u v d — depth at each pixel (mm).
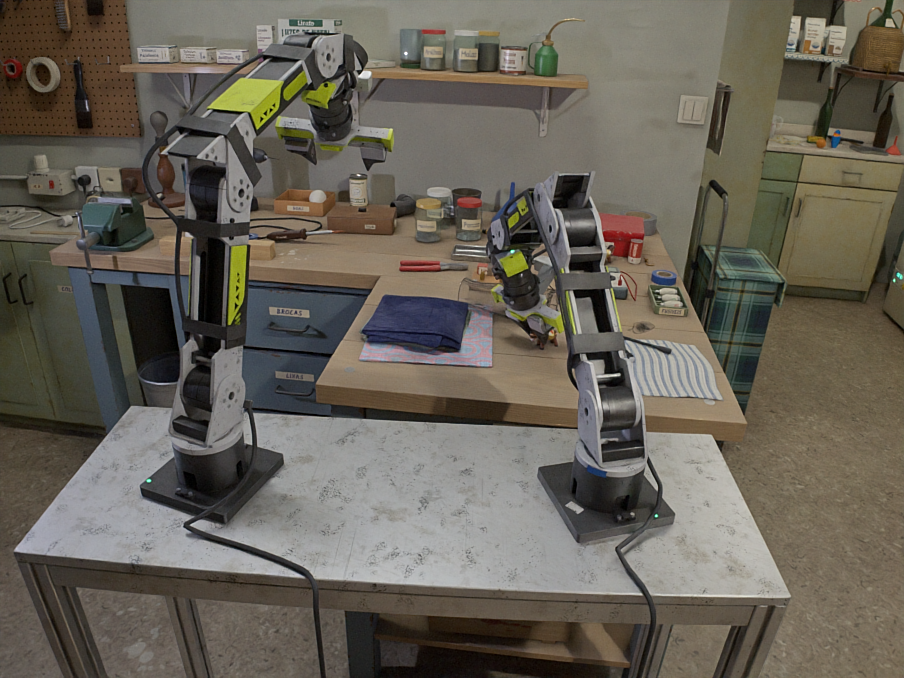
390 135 1059
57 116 2208
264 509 882
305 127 1062
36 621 1717
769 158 3628
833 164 3597
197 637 1293
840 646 1744
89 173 2276
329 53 918
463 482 950
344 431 1049
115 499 882
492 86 2036
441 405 1188
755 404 2866
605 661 1483
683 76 1957
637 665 1279
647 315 1516
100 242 1718
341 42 937
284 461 976
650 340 1400
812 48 3550
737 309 2341
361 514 882
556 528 872
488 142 2111
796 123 3919
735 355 2417
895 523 2193
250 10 2015
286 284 1759
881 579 1964
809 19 3512
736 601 777
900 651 1724
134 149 2253
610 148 2075
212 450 861
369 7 1976
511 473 972
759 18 2260
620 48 1946
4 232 2129
